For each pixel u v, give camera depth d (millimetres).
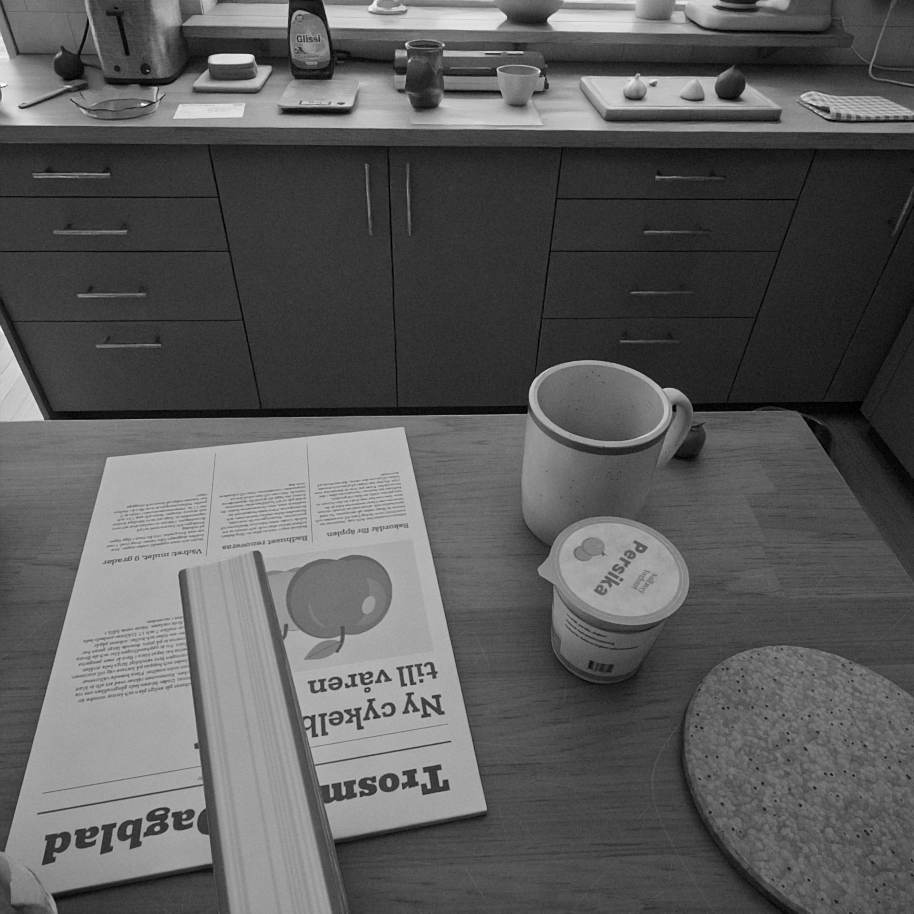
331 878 123
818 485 496
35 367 1934
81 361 1929
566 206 1707
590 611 330
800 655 381
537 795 332
